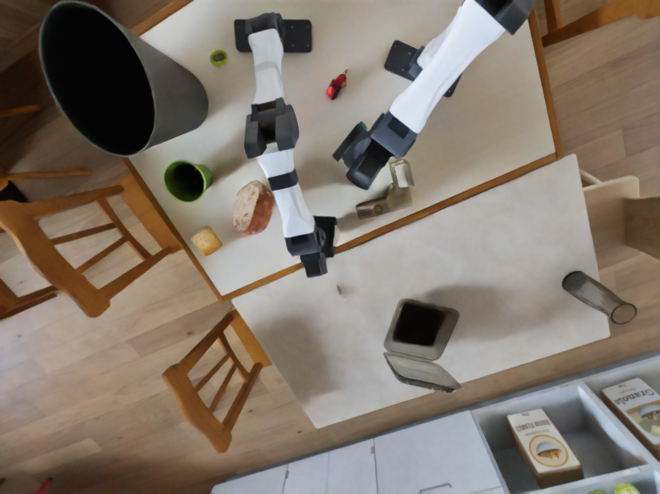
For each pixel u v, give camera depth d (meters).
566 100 1.504
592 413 1.932
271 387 2.238
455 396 2.208
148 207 1.304
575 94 1.494
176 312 2.032
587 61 1.443
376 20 0.784
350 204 0.959
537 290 1.057
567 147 1.581
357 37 0.799
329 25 0.791
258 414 2.340
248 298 1.109
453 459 1.891
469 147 0.886
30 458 2.621
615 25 1.389
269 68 0.635
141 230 1.830
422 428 2.157
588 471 1.905
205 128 0.893
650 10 0.693
